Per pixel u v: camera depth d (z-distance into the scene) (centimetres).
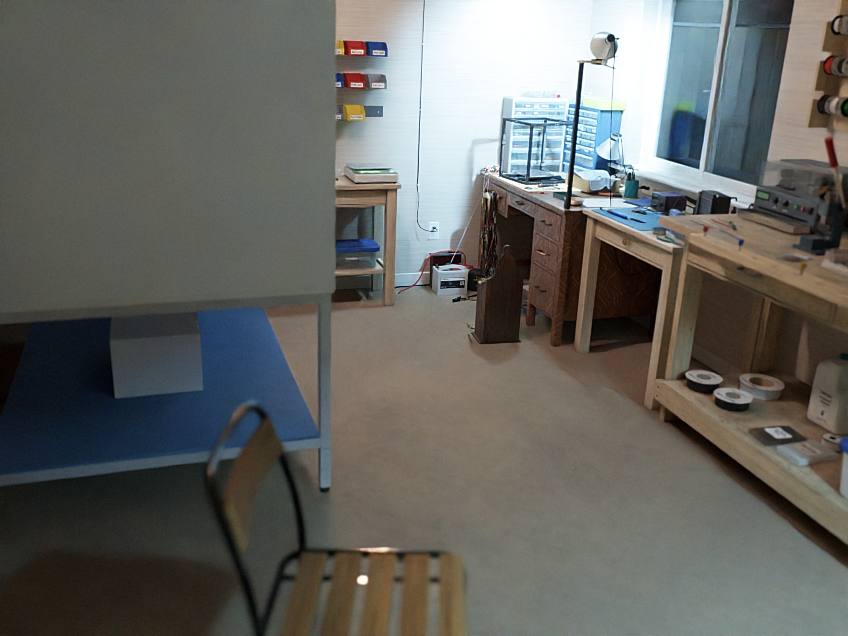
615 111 483.6
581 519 282.6
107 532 264.6
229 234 250.6
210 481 140.7
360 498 289.8
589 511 287.6
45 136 225.8
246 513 150.4
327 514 279.4
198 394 311.8
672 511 289.7
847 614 240.6
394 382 386.7
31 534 262.0
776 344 362.4
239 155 244.0
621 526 279.5
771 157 369.6
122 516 273.5
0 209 228.1
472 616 233.3
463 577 178.9
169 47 228.6
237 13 231.3
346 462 313.5
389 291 490.8
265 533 267.5
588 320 426.5
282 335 439.8
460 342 440.4
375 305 494.1
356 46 476.2
